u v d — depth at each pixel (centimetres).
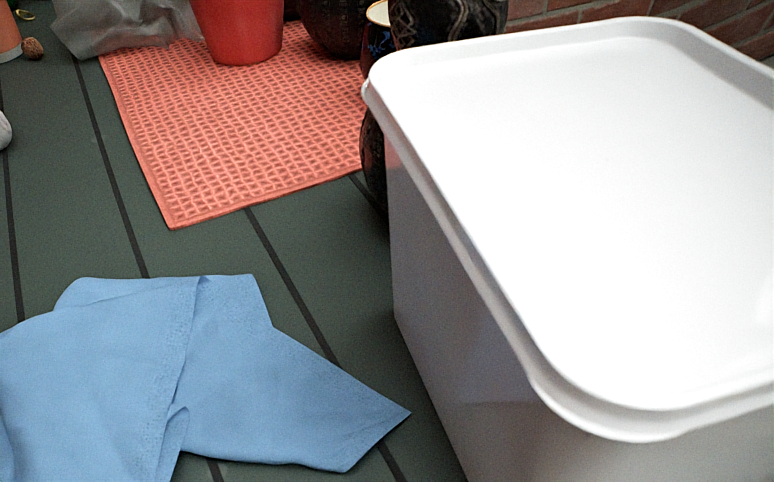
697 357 16.7
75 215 47.2
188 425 33.2
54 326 35.6
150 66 62.0
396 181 28.3
